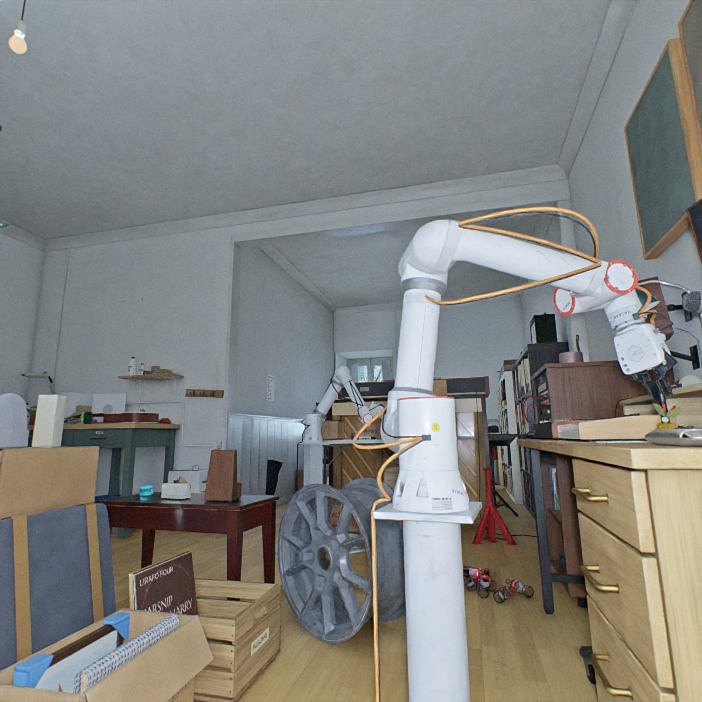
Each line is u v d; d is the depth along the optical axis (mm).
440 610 802
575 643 1670
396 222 4190
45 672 1024
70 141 3440
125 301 4772
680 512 674
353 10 2415
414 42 2617
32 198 4241
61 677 1063
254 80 2879
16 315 4811
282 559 1958
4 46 2605
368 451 4070
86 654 1136
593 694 1342
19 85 2892
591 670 1397
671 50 1838
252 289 4938
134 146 3510
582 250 3551
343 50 2664
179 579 1658
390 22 2488
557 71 2841
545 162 3792
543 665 1515
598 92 2905
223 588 1708
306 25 2499
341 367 3387
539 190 3899
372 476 4020
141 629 1308
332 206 4346
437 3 2383
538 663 1528
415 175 3954
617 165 2690
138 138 3417
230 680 1309
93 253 5004
